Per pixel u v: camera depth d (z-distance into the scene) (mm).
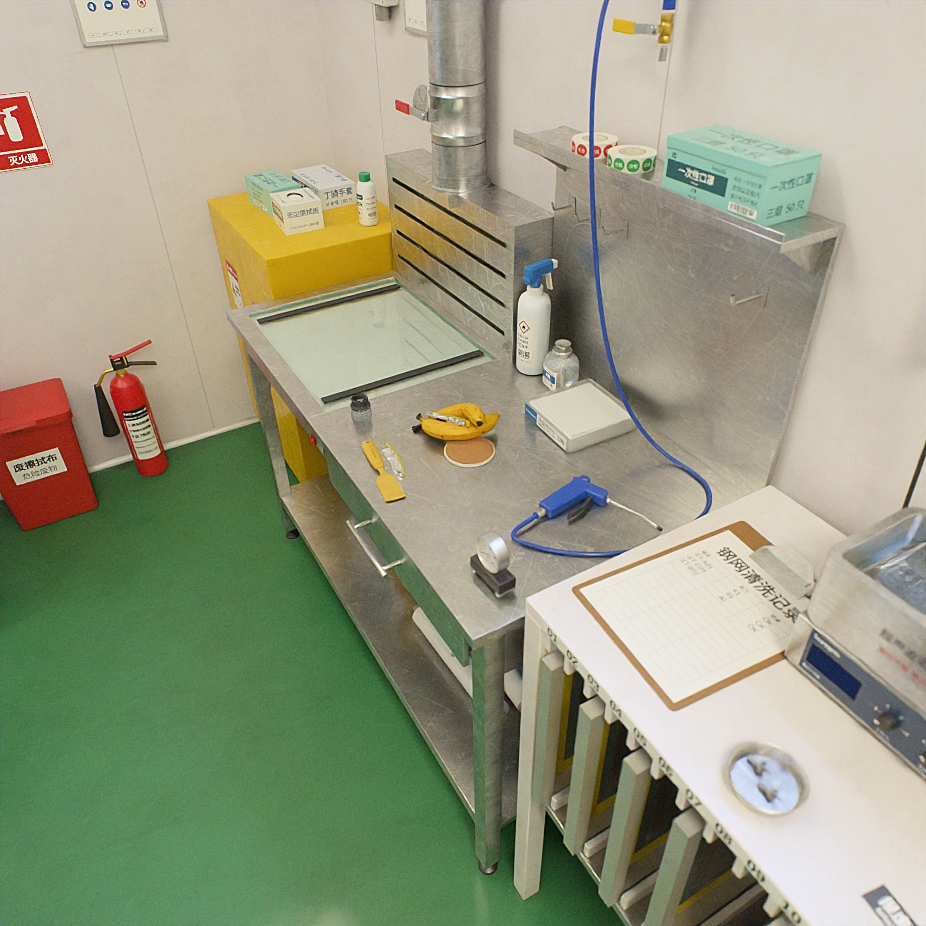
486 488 1403
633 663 983
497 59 1639
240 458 2837
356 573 2100
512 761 1642
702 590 1079
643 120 1327
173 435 2895
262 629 2182
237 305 2575
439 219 1857
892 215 999
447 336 1906
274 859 1667
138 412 2602
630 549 1256
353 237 2169
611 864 1100
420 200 1914
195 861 1668
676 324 1392
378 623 1956
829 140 1041
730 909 1131
